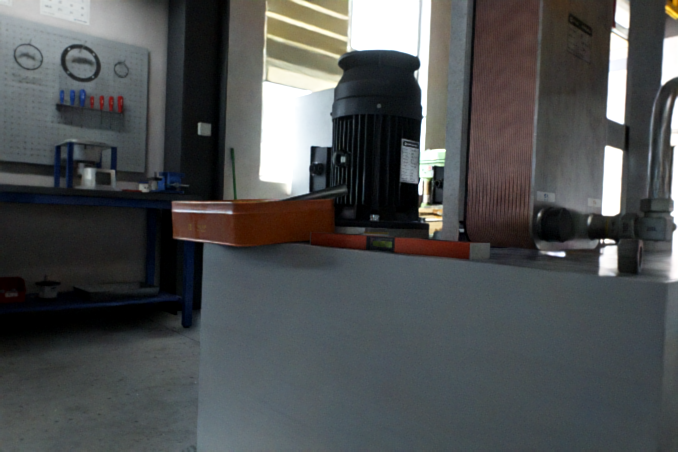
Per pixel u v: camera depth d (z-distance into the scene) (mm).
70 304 3087
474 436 634
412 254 740
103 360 2608
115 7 3742
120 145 3780
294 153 4700
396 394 724
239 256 1014
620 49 9557
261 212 874
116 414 1930
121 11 3769
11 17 3321
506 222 772
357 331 780
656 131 807
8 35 3315
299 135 4647
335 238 845
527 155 749
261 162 4722
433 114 5996
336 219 1106
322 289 838
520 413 592
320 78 5000
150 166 3949
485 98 800
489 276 622
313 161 1250
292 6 4765
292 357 891
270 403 934
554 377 564
